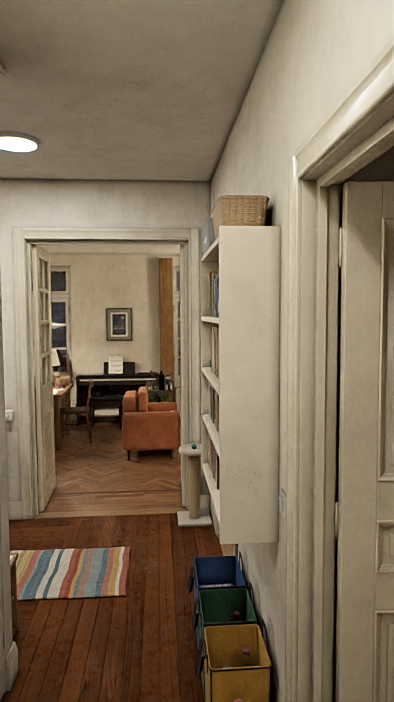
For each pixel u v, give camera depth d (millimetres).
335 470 1741
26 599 3252
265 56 2189
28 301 4467
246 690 2061
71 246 8332
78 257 8426
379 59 1025
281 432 1975
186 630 2940
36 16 1965
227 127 3161
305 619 1764
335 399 1701
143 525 4389
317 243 1660
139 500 4971
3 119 3011
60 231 4384
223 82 2540
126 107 2844
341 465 1679
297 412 1716
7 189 4342
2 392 2462
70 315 8541
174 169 4088
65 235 4394
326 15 1405
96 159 3810
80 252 8404
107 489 5284
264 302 1968
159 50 2226
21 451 4484
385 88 1013
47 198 4373
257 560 2494
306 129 1603
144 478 5627
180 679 2549
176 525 4386
